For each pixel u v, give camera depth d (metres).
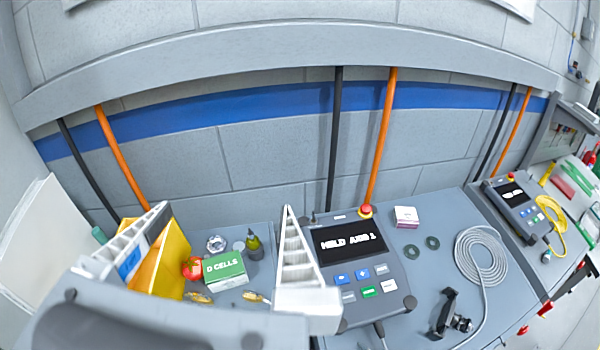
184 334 0.052
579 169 0.824
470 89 0.533
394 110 0.546
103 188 0.528
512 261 0.446
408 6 0.380
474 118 0.605
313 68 0.450
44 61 0.283
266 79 0.449
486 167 0.785
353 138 0.580
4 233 0.200
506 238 0.524
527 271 0.429
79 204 0.541
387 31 0.370
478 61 0.425
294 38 0.360
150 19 0.322
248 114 0.490
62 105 0.320
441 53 0.407
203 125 0.485
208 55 0.351
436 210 0.615
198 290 0.459
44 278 0.248
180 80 0.367
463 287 0.425
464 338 0.335
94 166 0.480
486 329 0.335
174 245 0.453
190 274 0.450
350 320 0.368
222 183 0.598
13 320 0.199
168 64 0.343
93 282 0.062
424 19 0.401
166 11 0.321
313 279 0.096
